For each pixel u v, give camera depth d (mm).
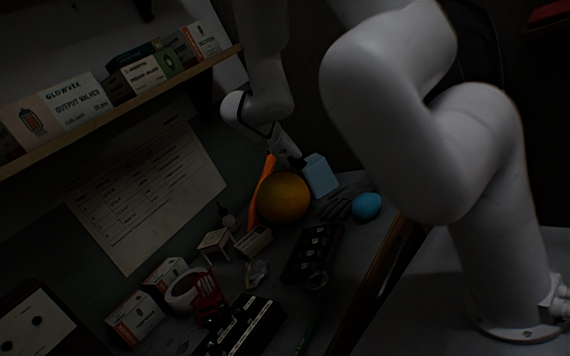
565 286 439
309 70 1190
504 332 450
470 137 320
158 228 1019
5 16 809
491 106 349
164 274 917
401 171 319
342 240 821
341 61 303
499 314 448
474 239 404
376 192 932
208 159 1169
